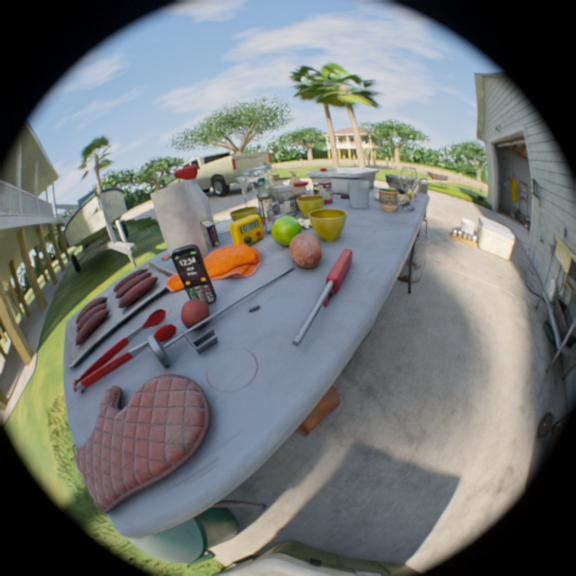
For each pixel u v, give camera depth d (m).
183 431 0.170
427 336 1.089
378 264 0.426
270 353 0.282
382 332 1.196
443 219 2.757
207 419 0.192
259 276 0.450
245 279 0.449
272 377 0.251
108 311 0.408
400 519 0.306
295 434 0.798
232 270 0.469
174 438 0.162
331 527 0.380
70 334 0.361
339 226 0.508
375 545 0.204
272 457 0.714
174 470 0.137
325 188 0.843
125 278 0.509
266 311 0.355
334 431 0.780
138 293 0.445
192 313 0.315
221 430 0.196
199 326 0.327
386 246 0.490
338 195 1.038
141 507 0.082
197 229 0.525
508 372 0.638
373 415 0.802
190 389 0.217
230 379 0.254
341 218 0.494
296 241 0.445
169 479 0.136
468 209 3.420
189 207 0.482
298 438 0.779
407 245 0.491
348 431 0.767
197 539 0.153
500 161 2.654
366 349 1.121
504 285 1.240
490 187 3.566
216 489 0.136
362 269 0.418
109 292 0.514
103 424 0.157
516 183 2.476
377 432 0.728
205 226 0.605
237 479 0.154
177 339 0.292
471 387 0.720
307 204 0.683
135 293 0.438
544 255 0.851
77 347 0.323
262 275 0.452
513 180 2.541
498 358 0.758
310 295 0.373
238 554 0.232
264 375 0.254
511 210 3.313
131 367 0.278
